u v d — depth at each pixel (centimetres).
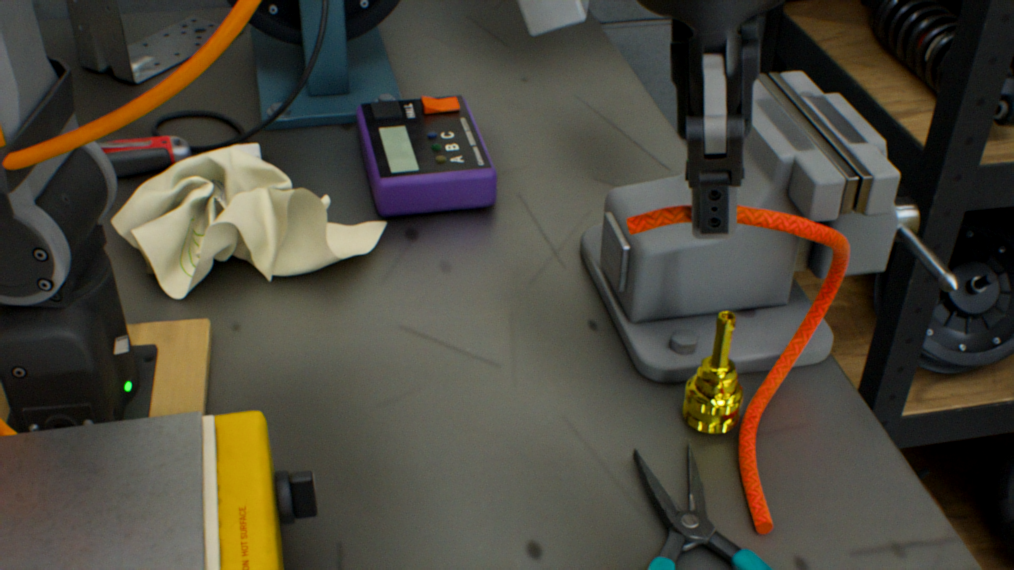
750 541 61.1
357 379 71.1
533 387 70.7
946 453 182.4
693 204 57.2
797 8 136.0
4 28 51.9
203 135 95.2
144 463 54.1
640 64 139.9
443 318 76.1
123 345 64.8
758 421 68.5
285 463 65.3
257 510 53.8
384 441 66.8
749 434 66.2
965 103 102.4
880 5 124.2
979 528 170.0
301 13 94.0
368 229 83.1
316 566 59.4
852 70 123.0
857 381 132.2
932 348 127.8
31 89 54.7
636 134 96.3
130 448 54.9
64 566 49.2
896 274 117.0
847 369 133.8
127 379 65.9
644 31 137.3
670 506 61.5
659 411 69.1
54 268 57.1
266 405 69.1
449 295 78.1
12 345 58.5
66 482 53.1
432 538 61.0
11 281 57.7
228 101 100.1
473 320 76.0
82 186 59.5
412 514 62.4
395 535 61.2
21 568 49.1
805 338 70.0
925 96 118.4
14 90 53.3
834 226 72.0
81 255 61.2
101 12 98.7
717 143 49.0
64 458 54.3
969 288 126.8
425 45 109.6
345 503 62.9
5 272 57.4
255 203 78.3
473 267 80.7
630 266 72.0
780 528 61.9
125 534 50.7
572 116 98.6
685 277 71.7
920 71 118.2
